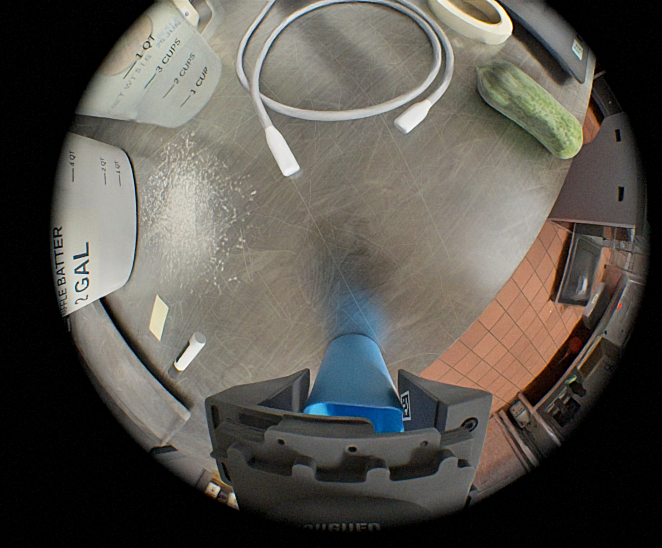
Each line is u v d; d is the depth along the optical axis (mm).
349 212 190
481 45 170
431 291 194
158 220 194
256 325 201
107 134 185
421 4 166
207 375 210
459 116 180
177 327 205
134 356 198
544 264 1090
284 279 196
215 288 199
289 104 183
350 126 184
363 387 116
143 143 187
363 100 182
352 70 179
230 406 54
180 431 234
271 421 55
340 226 191
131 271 202
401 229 190
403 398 106
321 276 195
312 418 56
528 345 1140
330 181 188
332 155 186
